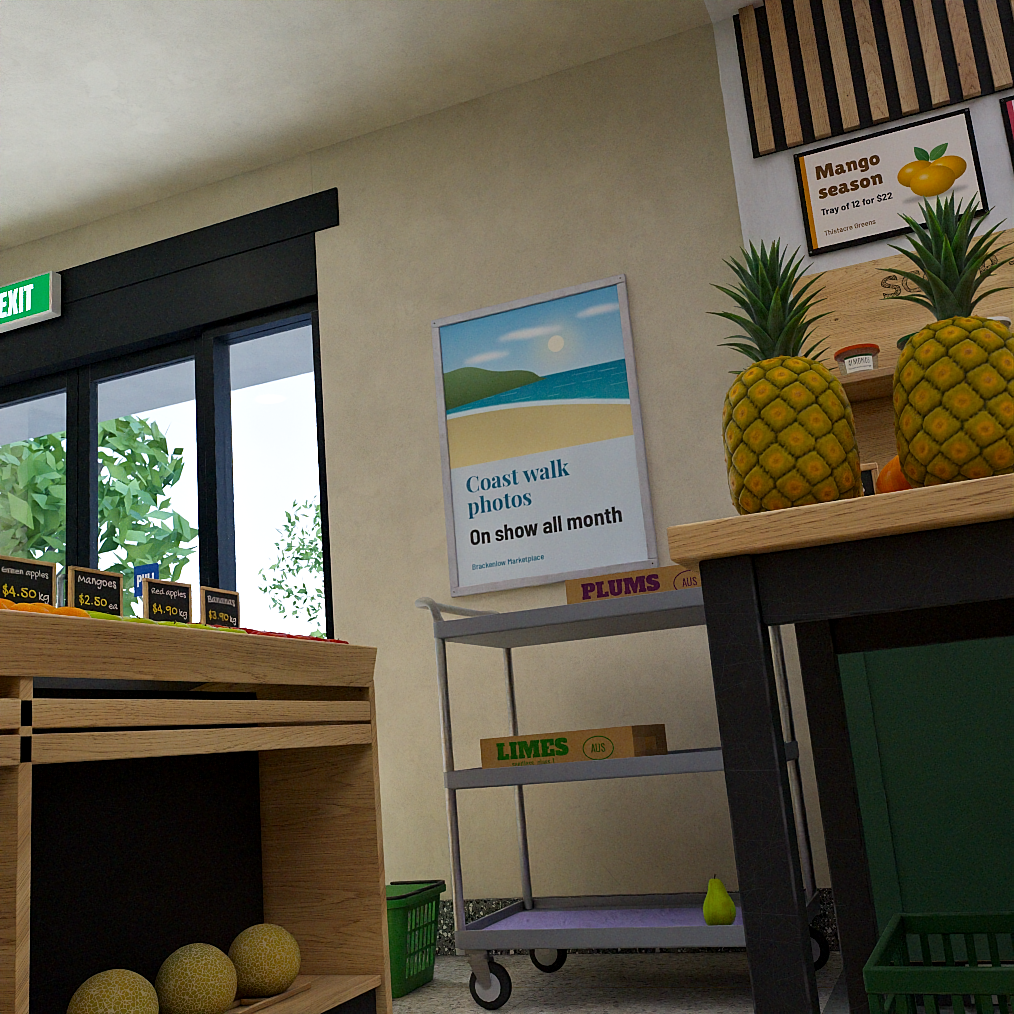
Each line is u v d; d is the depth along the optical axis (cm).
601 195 335.0
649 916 254.9
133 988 175.8
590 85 343.1
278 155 382.7
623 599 243.1
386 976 230.1
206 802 231.4
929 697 219.6
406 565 339.1
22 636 152.1
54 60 322.3
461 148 357.8
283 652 210.2
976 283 94.3
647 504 310.3
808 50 298.1
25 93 336.5
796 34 302.6
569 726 310.0
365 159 372.1
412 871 320.9
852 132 292.4
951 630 136.5
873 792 219.9
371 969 231.2
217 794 235.2
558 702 312.5
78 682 224.4
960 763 215.4
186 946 197.8
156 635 177.1
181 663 183.2
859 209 286.7
